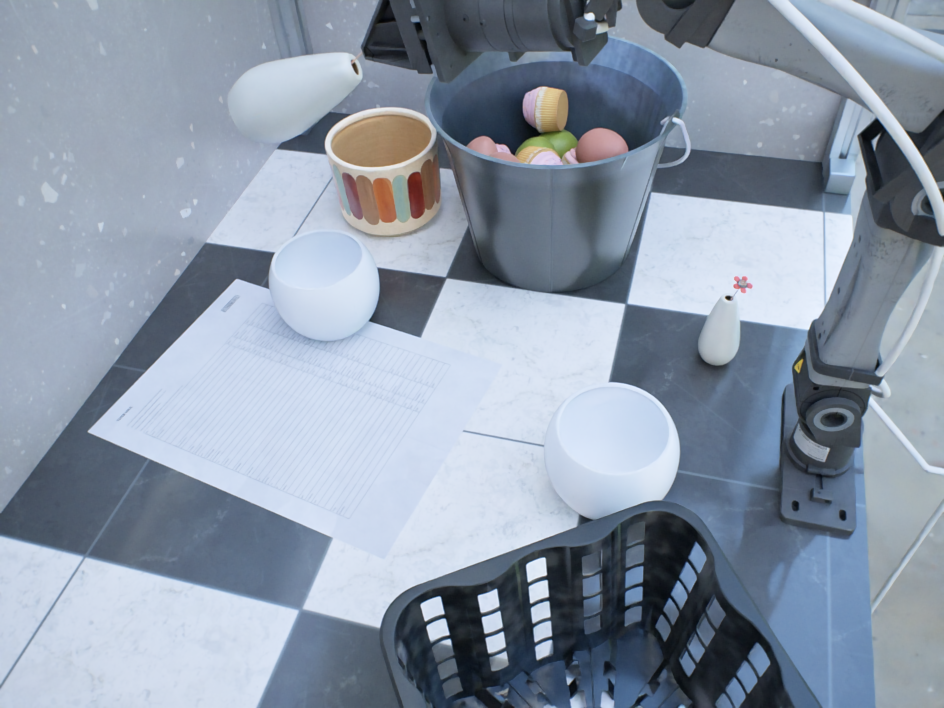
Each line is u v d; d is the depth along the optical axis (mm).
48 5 861
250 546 865
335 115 1440
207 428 977
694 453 915
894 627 1621
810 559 820
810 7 531
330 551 856
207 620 811
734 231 1169
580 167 902
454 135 1090
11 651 801
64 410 984
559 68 1130
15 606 833
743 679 744
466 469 917
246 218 1252
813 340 776
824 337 756
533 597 809
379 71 1361
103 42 948
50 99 885
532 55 1120
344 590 825
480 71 1102
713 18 536
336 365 1034
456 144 936
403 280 1137
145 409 1002
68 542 881
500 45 592
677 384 983
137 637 803
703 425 940
